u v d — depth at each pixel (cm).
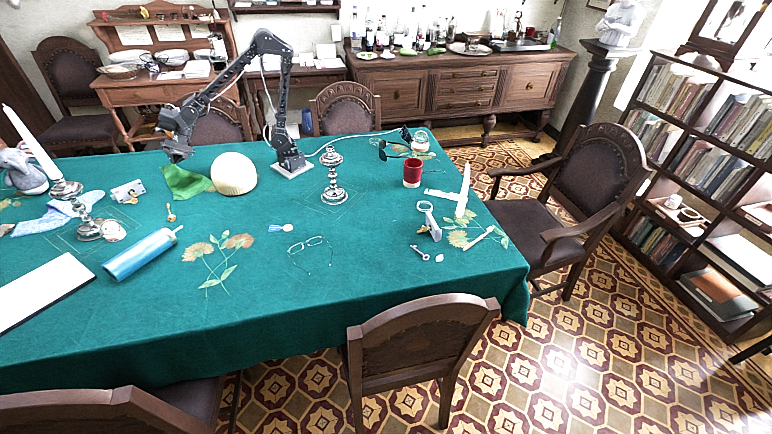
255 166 161.1
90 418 71.3
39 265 112.4
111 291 105.4
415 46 288.4
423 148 174.2
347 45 285.2
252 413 147.8
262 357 113.0
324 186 150.4
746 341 180.4
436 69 268.2
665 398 157.1
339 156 131.7
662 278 207.4
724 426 148.8
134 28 244.4
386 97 273.1
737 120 162.3
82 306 101.1
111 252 117.6
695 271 198.1
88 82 252.6
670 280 202.6
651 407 154.0
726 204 172.0
